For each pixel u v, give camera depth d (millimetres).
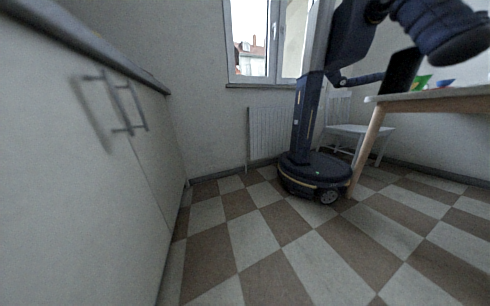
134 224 297
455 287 398
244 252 535
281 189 936
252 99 1035
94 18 579
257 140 1090
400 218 644
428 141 990
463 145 858
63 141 180
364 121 1362
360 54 553
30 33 165
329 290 409
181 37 723
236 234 615
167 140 658
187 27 719
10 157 130
